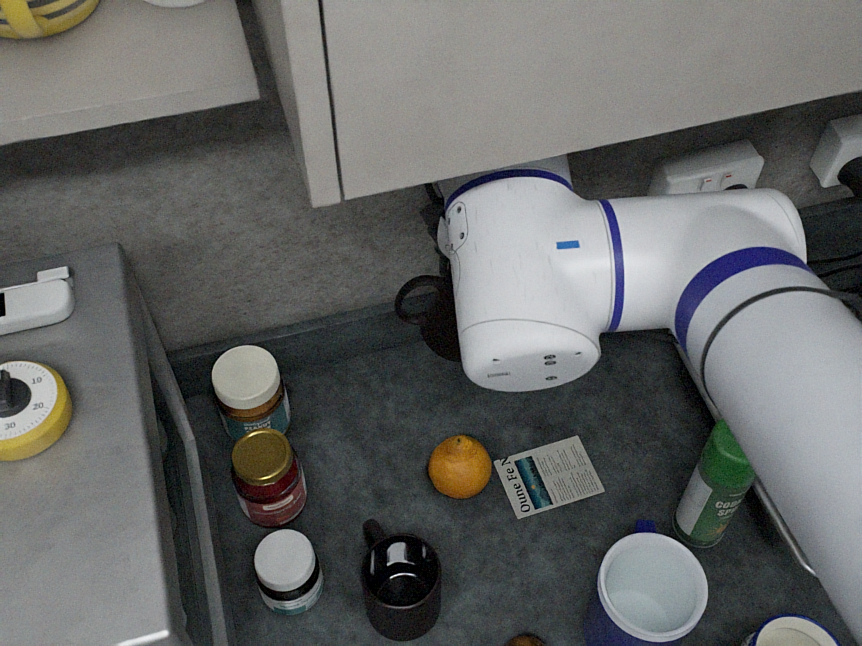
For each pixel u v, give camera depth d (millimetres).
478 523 1122
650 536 965
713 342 619
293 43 496
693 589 958
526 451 1174
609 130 615
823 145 1183
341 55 512
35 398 718
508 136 594
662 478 1156
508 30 530
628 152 1108
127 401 749
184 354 1156
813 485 495
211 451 1173
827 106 1144
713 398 624
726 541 1112
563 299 691
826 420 510
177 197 972
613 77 580
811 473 499
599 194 1153
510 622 1058
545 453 1173
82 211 953
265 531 1116
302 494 1102
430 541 1110
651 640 921
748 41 588
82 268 822
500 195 719
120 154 911
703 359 627
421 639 1047
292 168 983
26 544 684
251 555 1100
